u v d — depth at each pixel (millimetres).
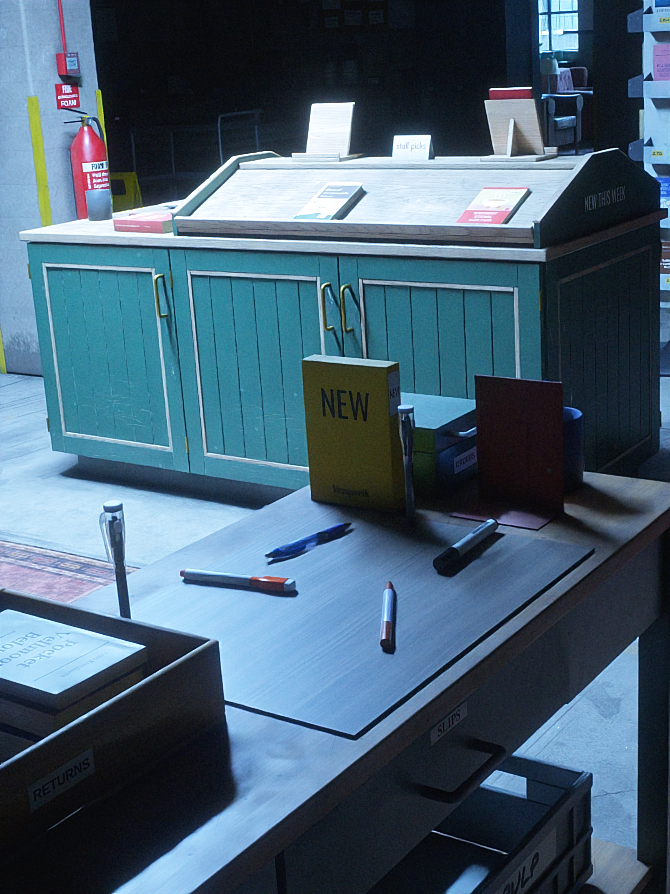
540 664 1469
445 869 1894
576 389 3607
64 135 5770
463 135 12203
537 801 1867
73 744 1064
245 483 4195
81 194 5761
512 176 3626
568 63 16604
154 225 4073
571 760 2609
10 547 3935
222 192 4074
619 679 2919
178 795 1109
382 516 1718
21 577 3700
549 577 1494
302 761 1150
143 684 1128
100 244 4597
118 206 8582
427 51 12175
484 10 11760
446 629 1381
